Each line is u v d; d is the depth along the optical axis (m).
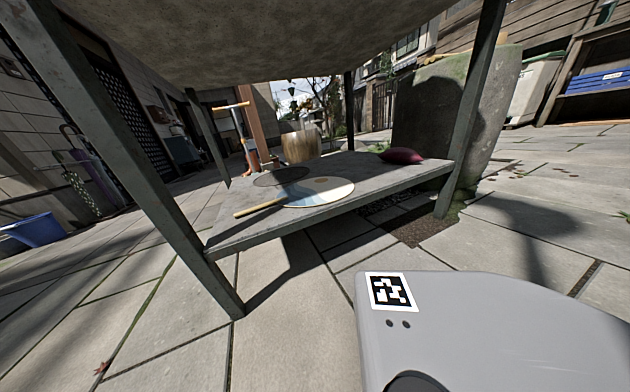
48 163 1.149
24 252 1.009
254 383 0.257
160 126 2.997
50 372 0.317
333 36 0.427
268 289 0.426
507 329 0.153
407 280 0.224
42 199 1.111
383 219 0.619
